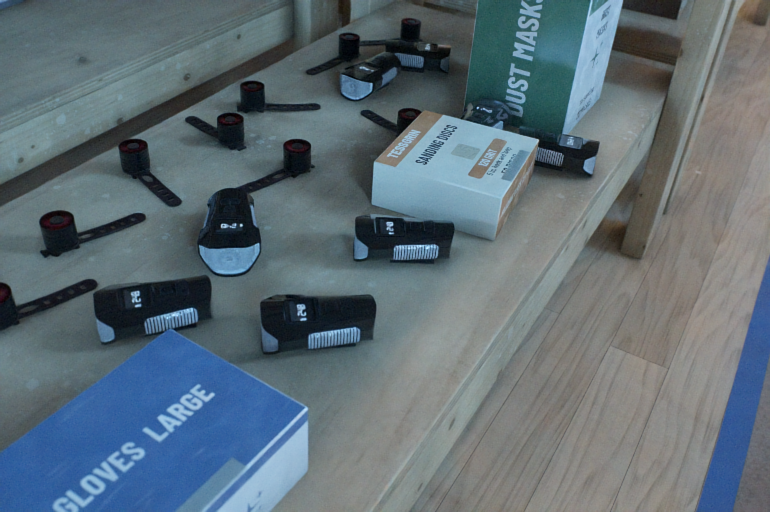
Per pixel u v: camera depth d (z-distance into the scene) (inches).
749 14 89.65
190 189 31.68
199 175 32.59
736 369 41.12
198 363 20.31
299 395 23.03
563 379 39.75
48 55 41.49
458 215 30.05
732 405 38.94
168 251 28.25
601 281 46.60
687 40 40.49
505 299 27.25
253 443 18.32
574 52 34.46
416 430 22.23
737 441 37.03
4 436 21.10
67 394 22.47
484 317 26.40
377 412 22.69
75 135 39.86
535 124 37.28
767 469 35.78
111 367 23.44
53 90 38.16
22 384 22.66
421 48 41.91
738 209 54.31
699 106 48.10
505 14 35.23
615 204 53.78
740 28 85.43
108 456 17.74
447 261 28.83
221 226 27.42
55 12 46.62
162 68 43.71
